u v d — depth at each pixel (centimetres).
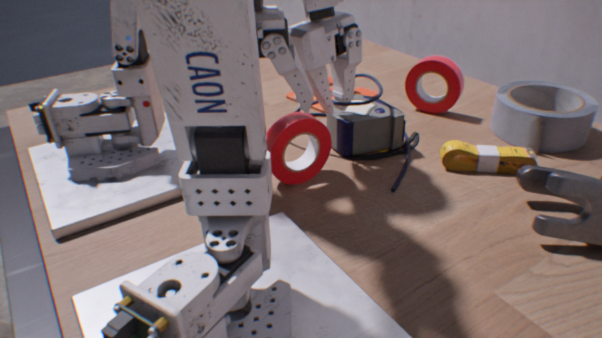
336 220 44.1
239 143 27.2
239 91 24.8
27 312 35.9
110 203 45.2
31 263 40.6
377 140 53.8
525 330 32.9
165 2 21.7
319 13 45.2
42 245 42.1
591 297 35.3
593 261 38.6
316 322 32.4
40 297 37.2
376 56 84.2
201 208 29.2
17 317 35.5
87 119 48.1
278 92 71.1
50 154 53.9
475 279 37.2
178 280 26.0
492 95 68.0
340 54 47.8
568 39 70.3
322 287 35.2
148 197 46.0
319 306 33.6
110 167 48.1
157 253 40.8
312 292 34.8
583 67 69.7
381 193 47.7
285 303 32.0
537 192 44.4
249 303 32.7
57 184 48.4
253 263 29.2
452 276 37.6
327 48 46.2
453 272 37.9
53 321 35.1
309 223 43.8
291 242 39.7
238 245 28.2
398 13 98.6
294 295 34.6
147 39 22.9
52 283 38.1
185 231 43.3
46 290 37.8
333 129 53.9
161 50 23.3
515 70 79.4
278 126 46.0
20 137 60.5
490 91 69.3
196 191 28.6
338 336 31.4
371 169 51.6
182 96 25.1
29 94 303.6
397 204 46.0
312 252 38.5
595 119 70.5
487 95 68.1
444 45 90.8
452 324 33.5
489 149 50.3
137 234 43.1
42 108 46.9
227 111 25.7
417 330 33.2
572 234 39.0
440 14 89.3
